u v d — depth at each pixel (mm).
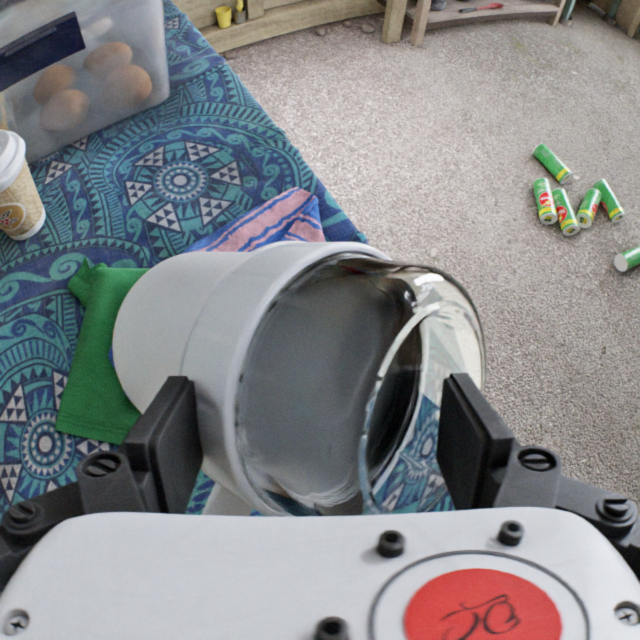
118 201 508
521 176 1698
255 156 545
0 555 69
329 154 1678
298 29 2047
